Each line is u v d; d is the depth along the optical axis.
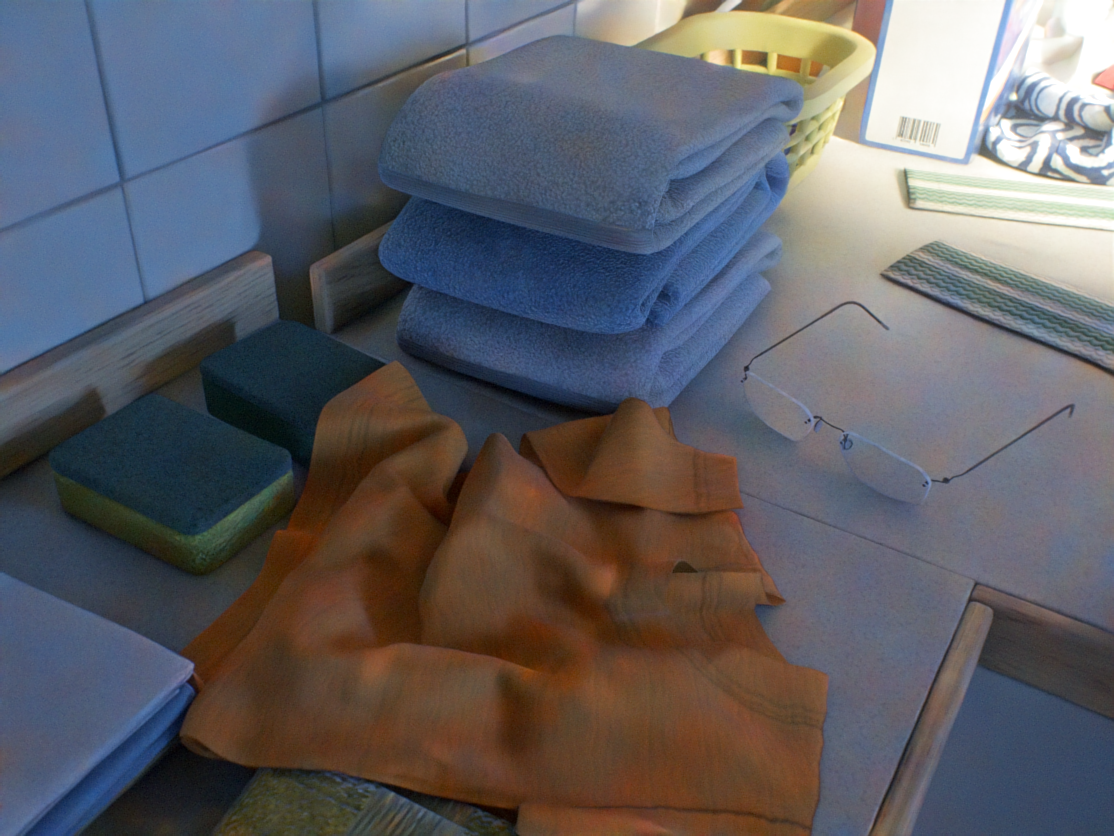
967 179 0.907
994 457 0.599
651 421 0.563
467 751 0.411
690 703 0.424
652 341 0.595
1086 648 0.492
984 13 0.878
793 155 0.828
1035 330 0.708
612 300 0.567
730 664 0.448
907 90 0.933
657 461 0.556
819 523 0.547
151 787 0.409
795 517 0.550
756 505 0.557
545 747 0.411
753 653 0.454
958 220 0.851
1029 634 0.503
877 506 0.560
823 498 0.564
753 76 0.658
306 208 0.701
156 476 0.506
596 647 0.441
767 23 0.930
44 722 0.390
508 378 0.616
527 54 0.675
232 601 0.488
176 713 0.408
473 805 0.407
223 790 0.409
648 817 0.393
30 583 0.492
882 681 0.465
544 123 0.571
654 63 0.674
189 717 0.405
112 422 0.539
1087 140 0.927
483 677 0.424
